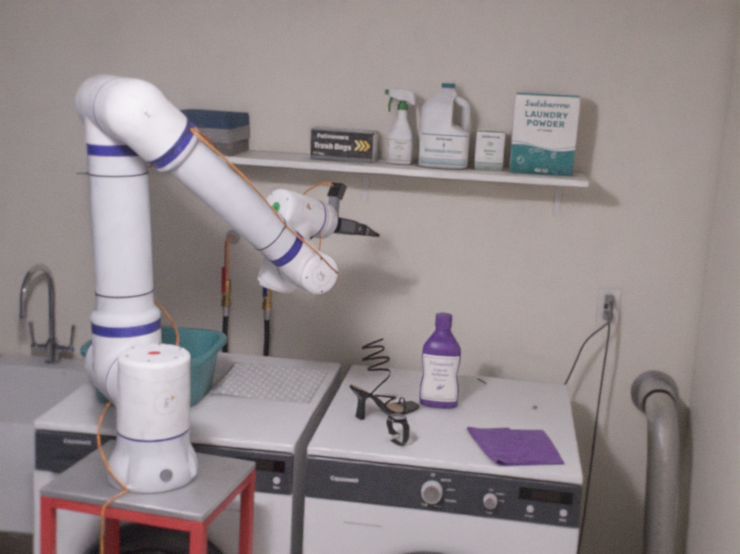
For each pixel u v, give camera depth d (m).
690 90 2.960
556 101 2.865
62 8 3.171
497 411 2.764
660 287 3.092
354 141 2.970
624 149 3.020
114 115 2.013
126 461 2.148
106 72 3.194
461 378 3.032
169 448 2.155
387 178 3.139
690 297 3.086
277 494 2.488
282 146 3.165
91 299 3.365
